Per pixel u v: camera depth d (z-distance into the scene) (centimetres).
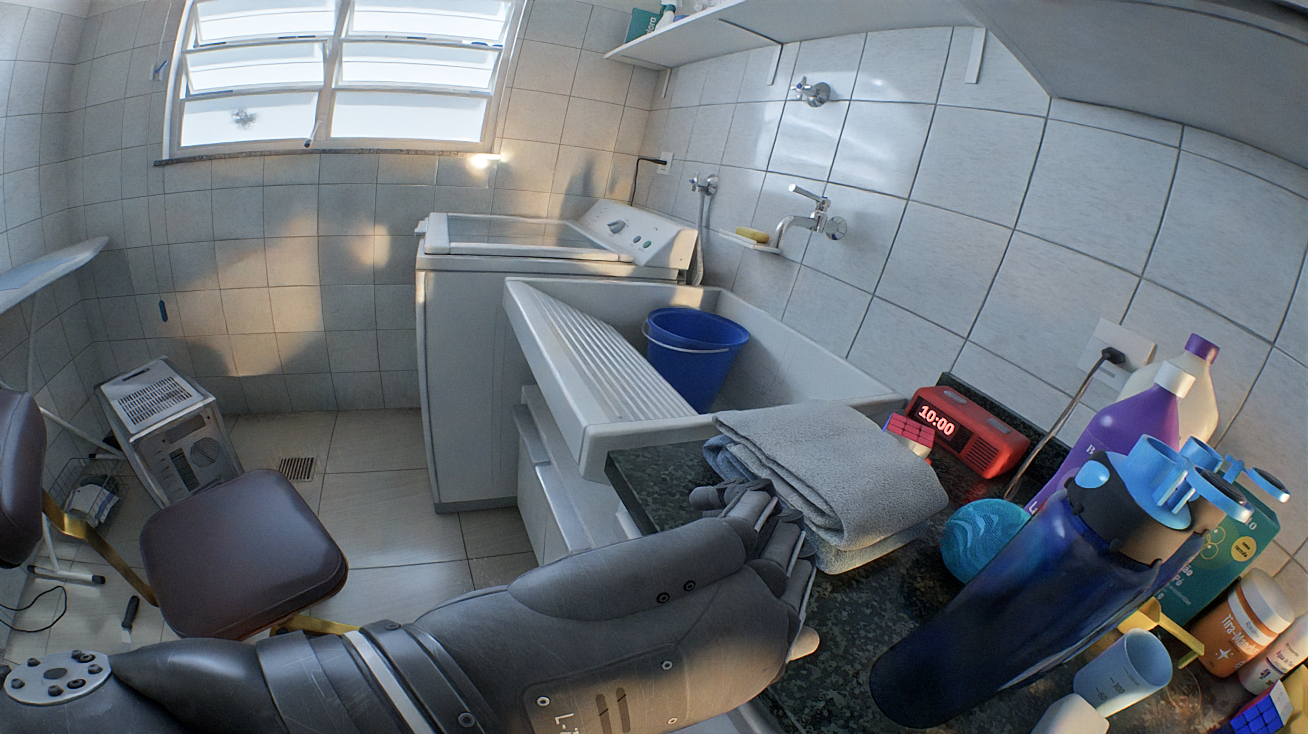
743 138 104.1
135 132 69.7
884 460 35.5
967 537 29.7
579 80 132.4
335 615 83.7
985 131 51.7
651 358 98.3
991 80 47.9
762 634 10.7
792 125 88.6
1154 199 32.1
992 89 48.3
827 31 71.0
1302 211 13.4
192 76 75.0
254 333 129.4
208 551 50.1
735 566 11.3
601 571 10.1
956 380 60.5
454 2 100.8
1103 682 16.3
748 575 11.6
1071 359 45.7
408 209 134.6
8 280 36.5
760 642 10.6
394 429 159.5
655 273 110.6
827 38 74.4
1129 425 24.3
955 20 47.4
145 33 50.7
